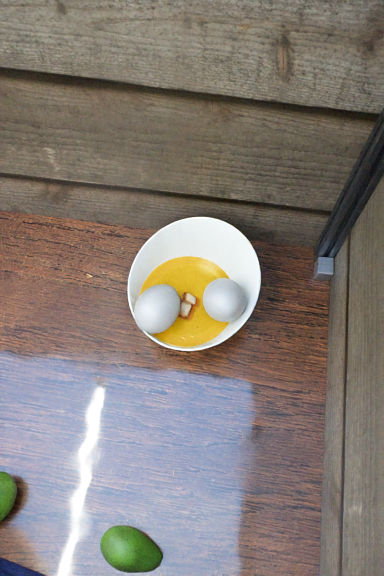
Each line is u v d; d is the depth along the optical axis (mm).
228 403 846
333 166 730
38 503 786
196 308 845
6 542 768
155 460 813
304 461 824
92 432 821
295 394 856
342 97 615
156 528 784
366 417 647
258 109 646
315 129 667
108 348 864
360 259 750
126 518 786
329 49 557
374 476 596
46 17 556
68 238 920
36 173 816
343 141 682
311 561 780
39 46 591
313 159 720
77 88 644
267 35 549
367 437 635
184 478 807
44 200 885
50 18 556
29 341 861
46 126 714
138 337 872
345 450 717
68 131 719
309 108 636
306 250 936
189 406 841
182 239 850
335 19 524
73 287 893
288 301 904
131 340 870
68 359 855
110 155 757
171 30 555
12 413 824
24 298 883
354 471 668
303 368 869
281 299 905
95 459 809
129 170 785
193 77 610
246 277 832
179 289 853
